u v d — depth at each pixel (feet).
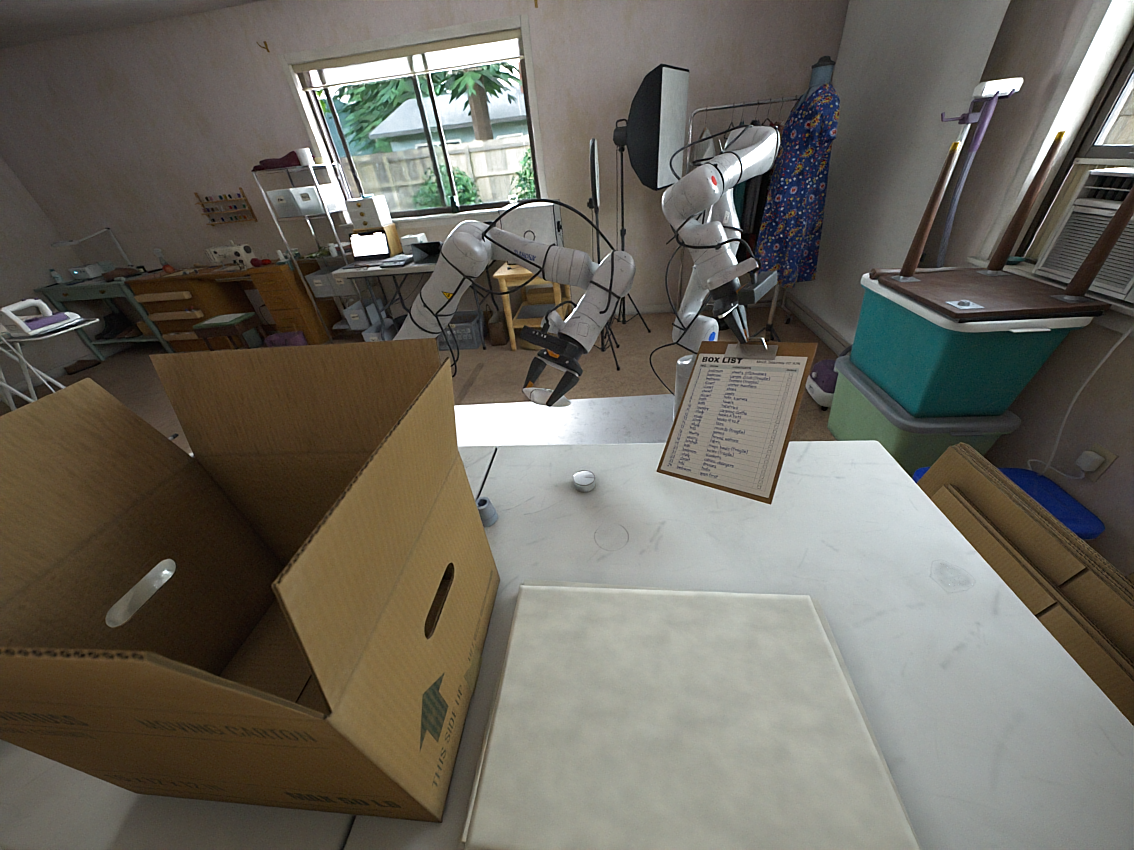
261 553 2.207
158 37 9.604
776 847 1.272
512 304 12.573
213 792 1.467
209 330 11.184
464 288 2.770
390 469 1.052
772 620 1.861
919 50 5.899
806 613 1.872
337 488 1.919
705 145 8.568
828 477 2.699
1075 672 1.659
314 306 11.801
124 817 1.561
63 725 1.111
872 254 6.954
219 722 0.974
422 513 1.357
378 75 9.709
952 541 2.213
